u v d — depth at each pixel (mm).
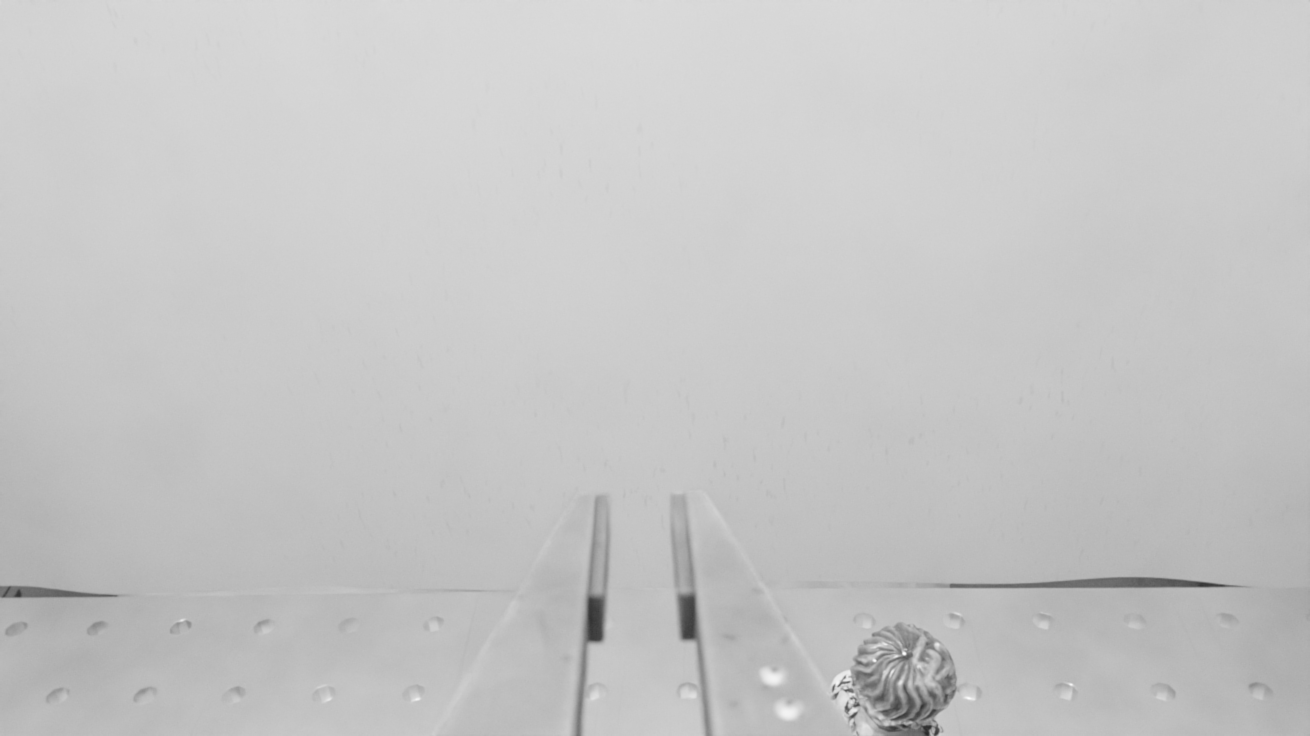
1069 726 616
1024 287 594
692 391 636
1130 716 620
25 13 539
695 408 642
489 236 586
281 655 685
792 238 587
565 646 126
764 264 595
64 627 713
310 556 718
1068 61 531
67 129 569
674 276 597
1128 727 614
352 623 710
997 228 577
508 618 132
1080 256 585
